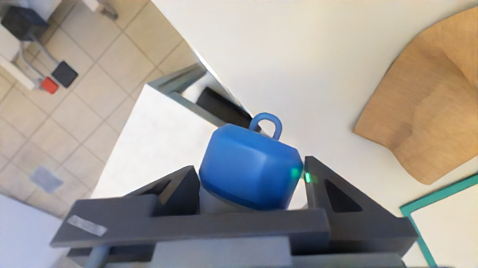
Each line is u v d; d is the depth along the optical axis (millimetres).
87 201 85
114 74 1100
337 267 65
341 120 231
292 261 68
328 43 206
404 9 194
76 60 1083
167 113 440
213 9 199
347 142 239
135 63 1078
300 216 70
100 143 1236
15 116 1198
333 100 224
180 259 67
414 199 261
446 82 181
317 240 70
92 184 1334
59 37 1049
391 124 219
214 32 206
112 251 80
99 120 1188
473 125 171
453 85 179
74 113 1179
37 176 1327
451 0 190
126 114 1171
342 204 107
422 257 291
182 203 107
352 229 89
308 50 208
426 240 275
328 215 95
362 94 221
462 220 263
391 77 208
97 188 510
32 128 1219
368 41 204
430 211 260
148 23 1013
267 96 225
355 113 228
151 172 489
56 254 1252
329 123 232
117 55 1068
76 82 1121
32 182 1345
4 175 1335
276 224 69
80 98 1149
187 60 1064
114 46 1054
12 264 1116
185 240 71
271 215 71
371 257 66
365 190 259
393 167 247
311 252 75
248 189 111
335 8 196
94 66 1090
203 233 70
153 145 466
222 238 70
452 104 177
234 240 69
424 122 192
